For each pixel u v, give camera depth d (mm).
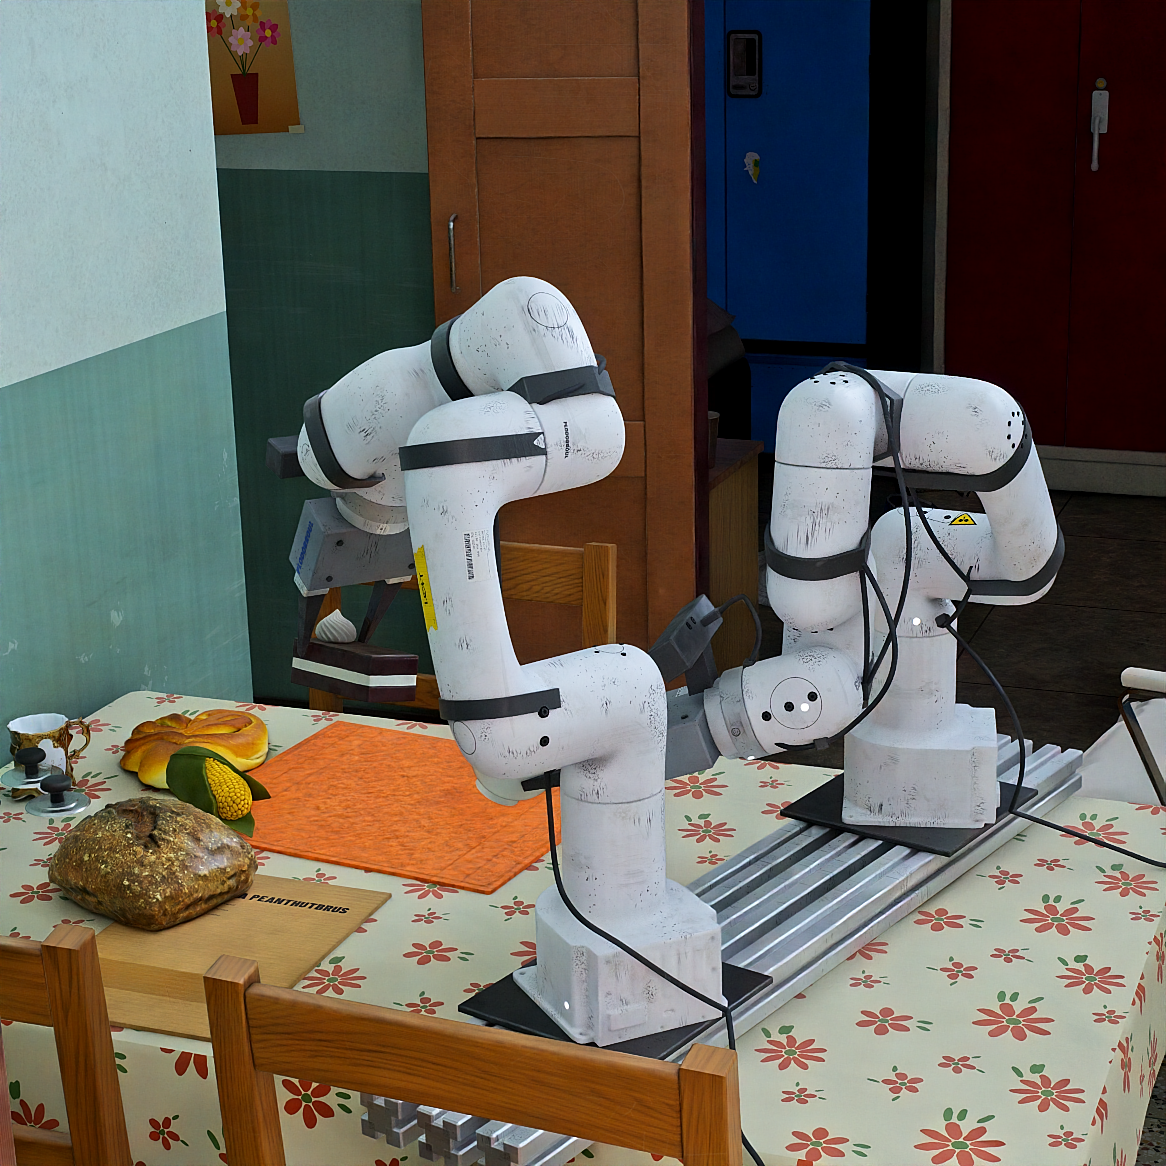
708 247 6557
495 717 1633
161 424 2710
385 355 1793
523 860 2159
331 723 2541
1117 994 1880
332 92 4209
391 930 2029
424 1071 1522
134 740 2406
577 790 1725
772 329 6557
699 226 4058
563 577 2598
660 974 1714
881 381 1903
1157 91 6000
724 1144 1440
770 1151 1659
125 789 2367
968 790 2092
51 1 2434
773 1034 1828
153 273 2666
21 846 2230
